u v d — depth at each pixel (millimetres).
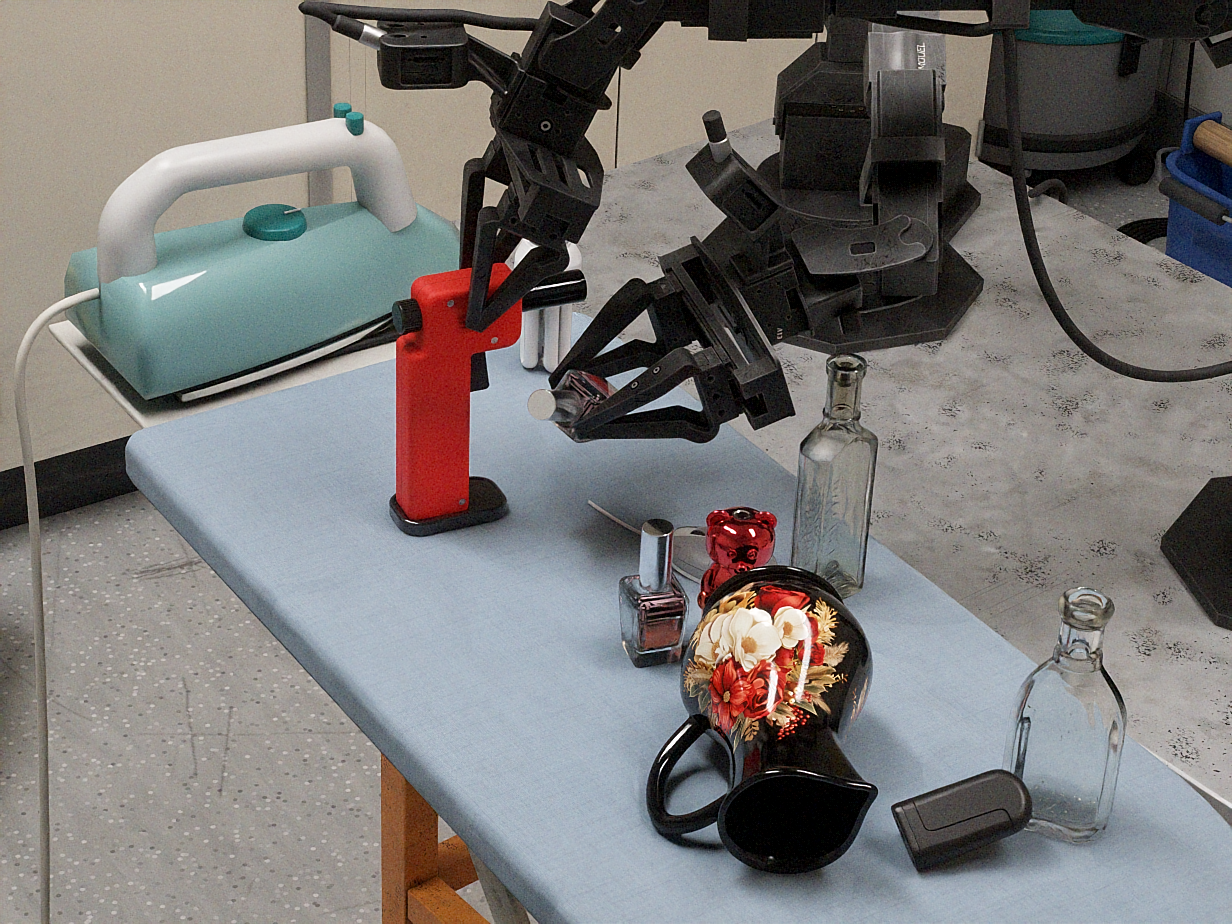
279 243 1788
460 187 3210
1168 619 1685
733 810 1369
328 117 3057
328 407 1745
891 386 1911
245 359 1777
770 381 1517
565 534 1633
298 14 2977
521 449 1711
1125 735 1492
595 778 1440
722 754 1462
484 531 1632
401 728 1471
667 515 1655
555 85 1514
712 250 2053
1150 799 1444
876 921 1355
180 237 1789
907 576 1610
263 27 2961
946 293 2010
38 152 2879
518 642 1539
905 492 1796
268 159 1762
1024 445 1852
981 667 1537
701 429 1552
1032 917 1362
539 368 1797
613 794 1430
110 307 1746
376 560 1602
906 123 1576
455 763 1446
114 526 3176
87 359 1815
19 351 1741
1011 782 1392
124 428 3102
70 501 3194
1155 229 3910
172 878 2664
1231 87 3957
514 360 1804
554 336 1773
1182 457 1847
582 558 1612
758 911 1357
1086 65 3801
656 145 3348
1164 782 1457
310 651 1537
